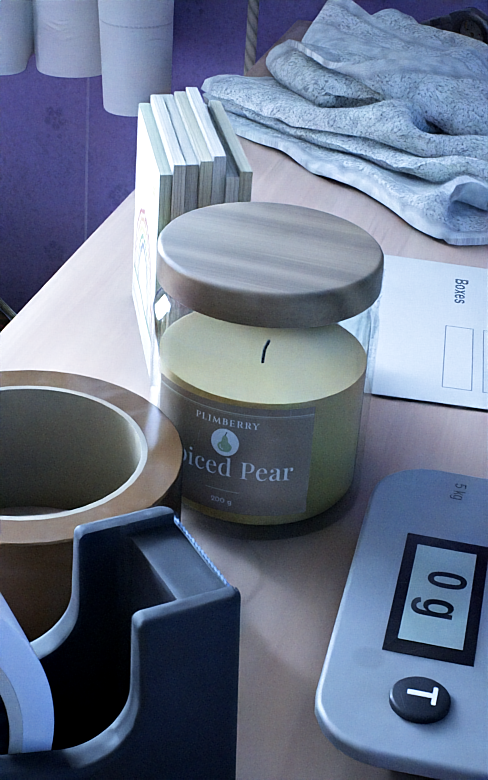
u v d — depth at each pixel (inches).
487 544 18.18
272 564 19.11
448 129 33.04
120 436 18.70
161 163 21.66
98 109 49.69
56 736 13.87
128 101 42.31
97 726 14.08
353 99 34.11
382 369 24.08
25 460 19.52
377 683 15.67
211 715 12.55
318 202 30.76
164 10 41.63
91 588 13.20
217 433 18.66
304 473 18.97
